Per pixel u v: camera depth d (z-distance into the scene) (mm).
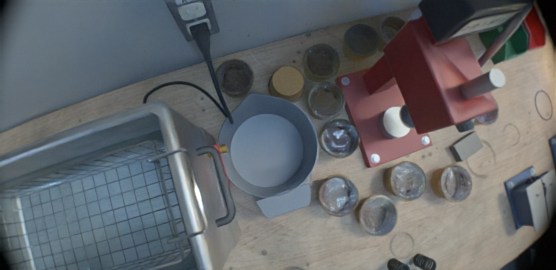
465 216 509
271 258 486
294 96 511
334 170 520
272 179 509
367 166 516
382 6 575
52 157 276
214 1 398
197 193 239
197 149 317
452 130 542
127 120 256
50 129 518
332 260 488
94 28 359
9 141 509
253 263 484
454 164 485
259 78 550
